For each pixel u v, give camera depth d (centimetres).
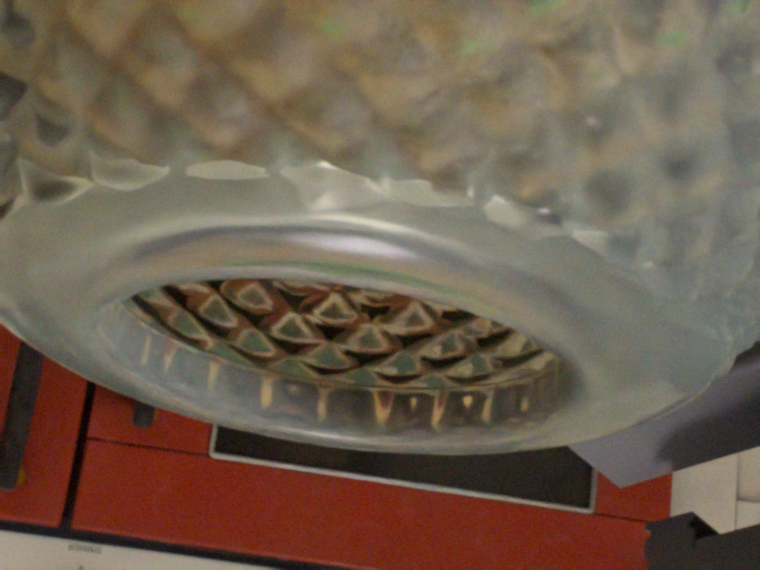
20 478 162.7
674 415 27.0
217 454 165.9
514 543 167.0
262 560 168.2
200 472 165.5
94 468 164.4
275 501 165.5
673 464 28.1
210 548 163.7
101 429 165.7
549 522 168.1
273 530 164.6
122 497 163.8
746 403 26.5
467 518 167.3
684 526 27.6
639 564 167.9
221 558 167.8
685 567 27.1
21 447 158.7
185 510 164.1
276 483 166.1
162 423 166.6
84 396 166.8
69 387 166.7
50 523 162.3
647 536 168.9
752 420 26.9
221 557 167.8
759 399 26.4
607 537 168.4
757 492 177.4
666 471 28.3
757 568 26.2
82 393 166.7
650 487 170.6
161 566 163.7
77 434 165.5
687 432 27.4
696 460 28.0
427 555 165.6
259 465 166.5
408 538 165.9
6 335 167.6
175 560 164.0
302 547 164.4
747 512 175.7
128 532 162.8
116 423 166.1
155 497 164.2
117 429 165.9
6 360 166.8
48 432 165.0
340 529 165.4
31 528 166.5
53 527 162.9
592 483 169.7
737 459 177.5
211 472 165.6
